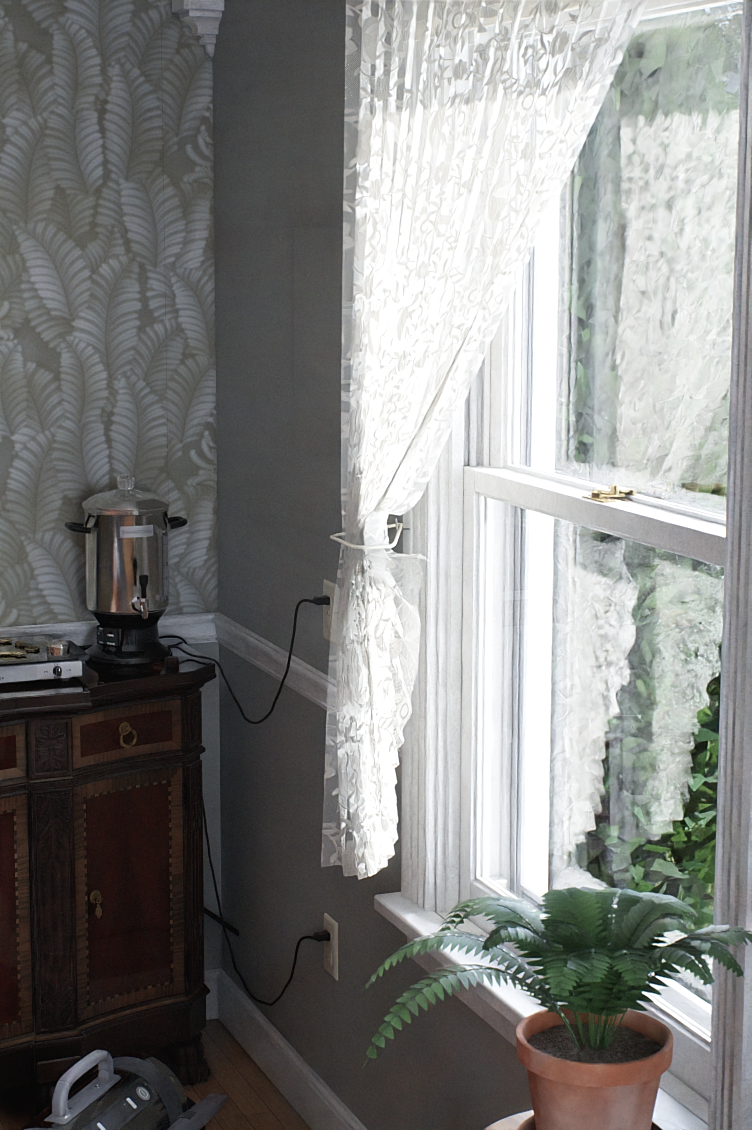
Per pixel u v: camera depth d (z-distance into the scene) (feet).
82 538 14.225
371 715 10.680
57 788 13.017
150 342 14.190
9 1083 13.126
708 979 6.981
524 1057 7.290
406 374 10.074
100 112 13.818
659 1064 7.209
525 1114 7.828
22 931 13.053
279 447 13.226
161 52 13.909
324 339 12.341
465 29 9.245
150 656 13.637
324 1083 13.115
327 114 12.071
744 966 8.133
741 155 7.860
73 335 13.983
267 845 13.944
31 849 13.016
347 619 10.942
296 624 13.122
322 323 12.356
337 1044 12.867
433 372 10.763
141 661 13.595
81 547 14.233
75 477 14.140
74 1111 11.546
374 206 11.475
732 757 8.180
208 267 14.262
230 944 14.025
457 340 9.541
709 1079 8.496
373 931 12.162
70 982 13.216
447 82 9.509
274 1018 14.023
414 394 10.040
